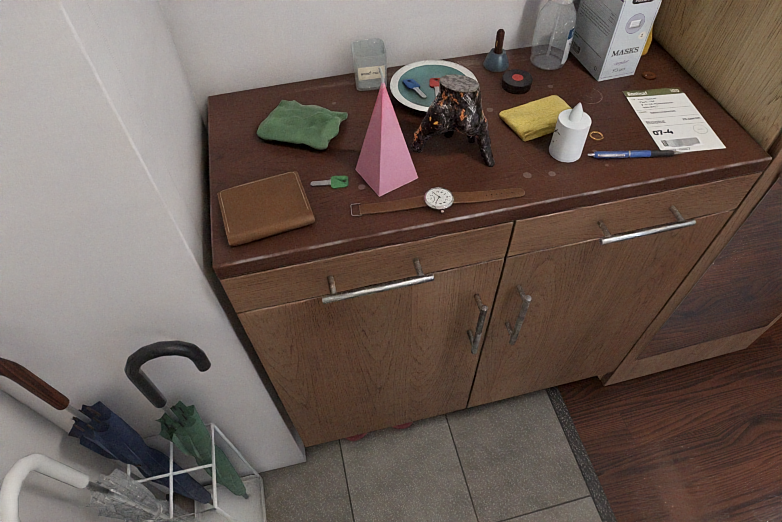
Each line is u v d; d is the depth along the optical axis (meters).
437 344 0.944
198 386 0.900
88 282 0.628
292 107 0.770
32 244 0.559
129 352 0.768
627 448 1.362
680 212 0.786
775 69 0.699
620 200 0.724
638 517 1.260
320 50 0.827
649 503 1.278
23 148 0.466
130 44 0.541
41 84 0.425
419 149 0.734
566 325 1.015
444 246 0.710
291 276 0.682
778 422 1.391
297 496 1.308
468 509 1.282
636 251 0.848
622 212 0.748
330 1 0.768
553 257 0.801
